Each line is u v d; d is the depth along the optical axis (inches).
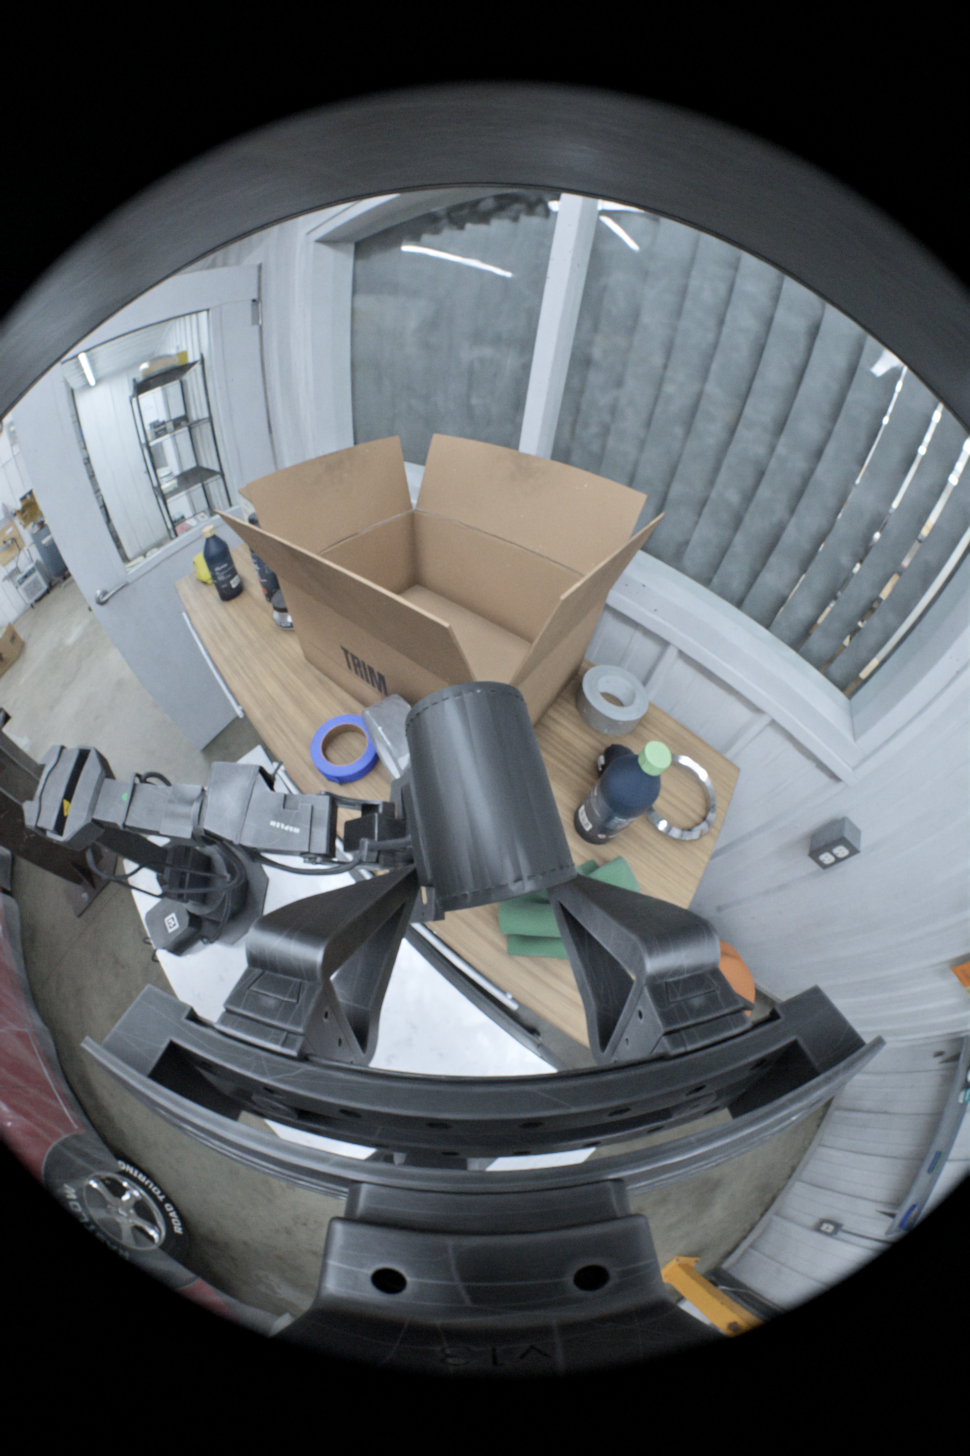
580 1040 13.93
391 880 4.20
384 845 9.10
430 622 9.09
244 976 2.02
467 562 27.30
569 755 23.86
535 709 21.87
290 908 2.78
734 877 34.74
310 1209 15.37
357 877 43.67
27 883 28.20
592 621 22.38
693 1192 19.99
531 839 3.19
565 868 3.26
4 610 63.59
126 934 34.80
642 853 20.37
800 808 23.30
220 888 14.01
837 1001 30.69
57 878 33.37
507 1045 17.64
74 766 7.15
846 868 21.73
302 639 23.62
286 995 1.97
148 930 15.22
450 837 3.25
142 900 17.72
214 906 17.03
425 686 16.88
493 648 28.58
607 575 14.31
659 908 3.05
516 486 21.55
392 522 25.36
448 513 25.06
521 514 22.38
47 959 22.41
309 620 20.59
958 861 11.85
